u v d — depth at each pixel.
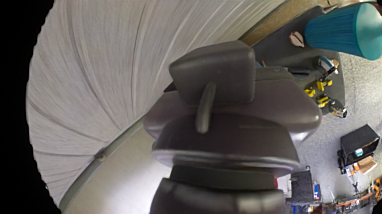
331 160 1.018
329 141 0.890
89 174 0.208
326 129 0.842
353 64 0.393
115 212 0.309
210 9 0.191
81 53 0.054
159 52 0.211
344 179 1.067
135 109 0.371
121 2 0.054
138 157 0.709
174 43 0.228
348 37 0.076
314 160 1.194
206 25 0.256
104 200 0.306
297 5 0.429
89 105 0.115
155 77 0.317
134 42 0.124
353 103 0.527
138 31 0.115
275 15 0.554
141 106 0.411
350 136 0.630
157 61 0.238
